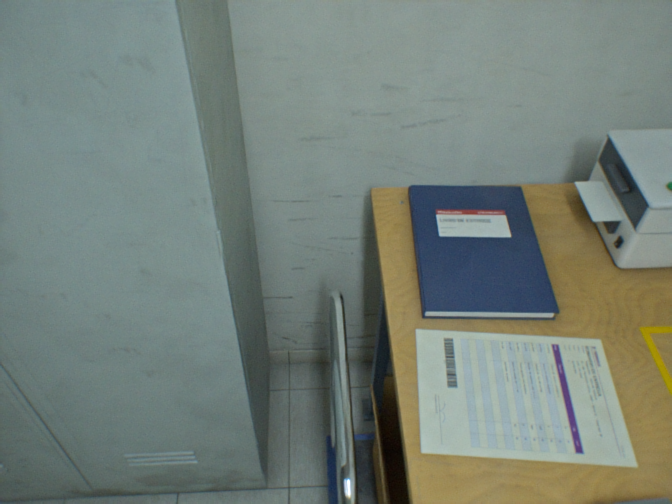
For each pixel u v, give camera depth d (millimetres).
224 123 972
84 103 715
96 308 1003
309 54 1143
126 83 698
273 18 1088
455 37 1132
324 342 1861
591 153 1355
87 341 1071
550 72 1197
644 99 1255
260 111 1231
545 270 1052
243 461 1473
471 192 1185
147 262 926
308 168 1347
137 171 794
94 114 727
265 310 1727
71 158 773
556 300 1035
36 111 720
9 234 868
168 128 746
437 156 1340
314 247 1540
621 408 901
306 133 1277
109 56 672
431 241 1095
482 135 1303
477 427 876
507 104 1247
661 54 1180
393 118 1259
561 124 1292
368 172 1364
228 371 1167
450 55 1159
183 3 663
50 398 1209
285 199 1413
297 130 1270
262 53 1137
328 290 1673
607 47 1163
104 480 1514
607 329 996
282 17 1087
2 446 1350
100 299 986
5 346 1070
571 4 1096
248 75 1170
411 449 853
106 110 723
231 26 1095
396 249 1110
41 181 799
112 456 1416
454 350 963
